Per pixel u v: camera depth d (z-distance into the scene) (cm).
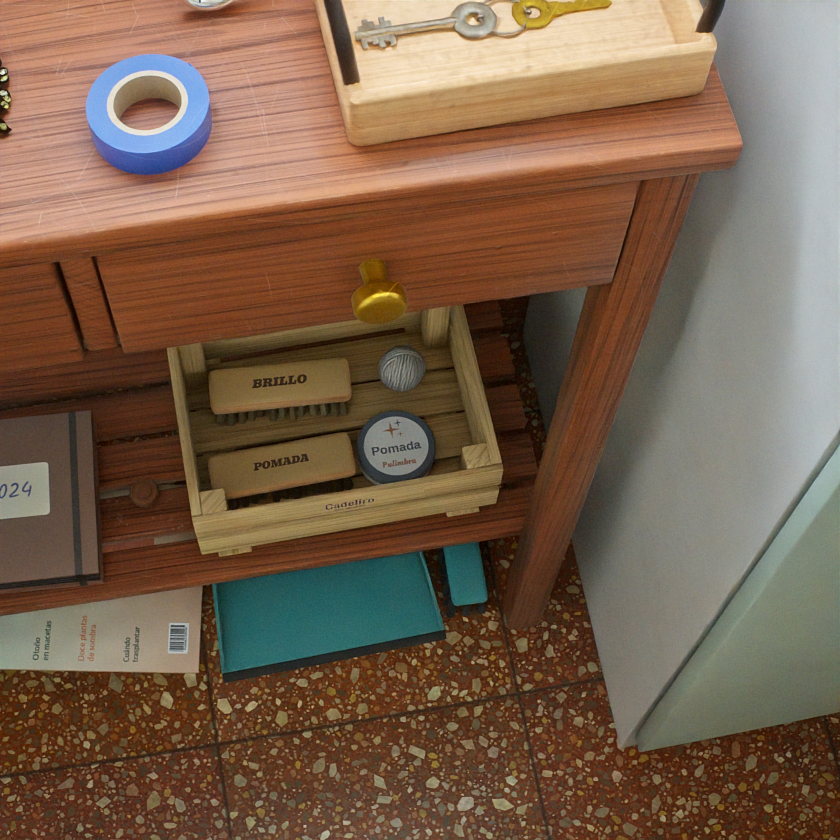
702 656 114.0
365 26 77.6
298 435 139.8
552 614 154.1
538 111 75.8
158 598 153.4
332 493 128.6
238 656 151.2
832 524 87.4
